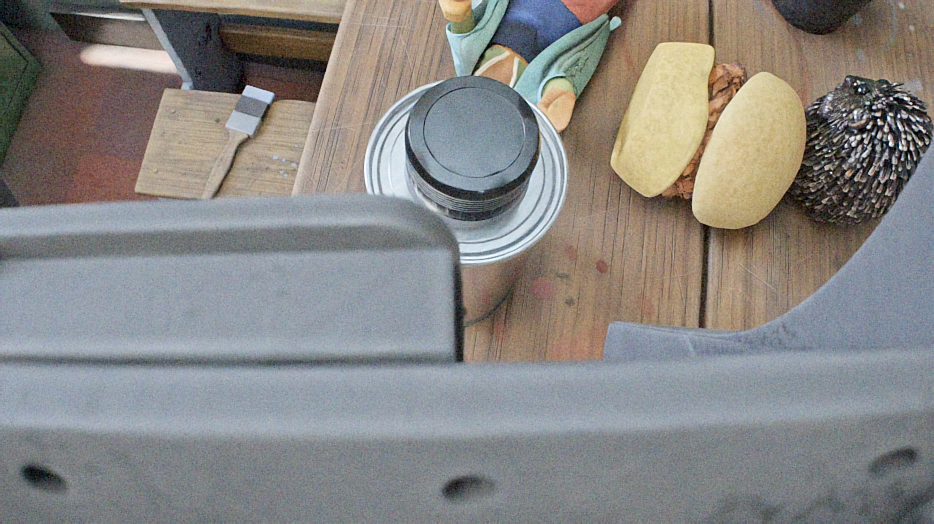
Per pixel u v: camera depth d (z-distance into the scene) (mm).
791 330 73
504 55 277
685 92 237
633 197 296
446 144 159
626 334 138
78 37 1244
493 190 157
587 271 284
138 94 1238
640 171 257
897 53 339
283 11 815
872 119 242
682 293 285
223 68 1161
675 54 245
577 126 303
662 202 296
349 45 305
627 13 325
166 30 897
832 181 263
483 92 164
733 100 235
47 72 1237
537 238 177
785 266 294
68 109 1217
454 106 162
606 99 309
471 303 230
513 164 159
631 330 134
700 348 98
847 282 61
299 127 1001
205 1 808
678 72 240
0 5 1179
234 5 810
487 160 159
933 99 332
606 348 158
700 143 244
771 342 77
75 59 1250
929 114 329
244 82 1263
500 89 165
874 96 248
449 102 163
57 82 1232
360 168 288
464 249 177
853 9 306
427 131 160
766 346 78
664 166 247
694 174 254
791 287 291
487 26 271
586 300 280
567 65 274
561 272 283
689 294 285
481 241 178
